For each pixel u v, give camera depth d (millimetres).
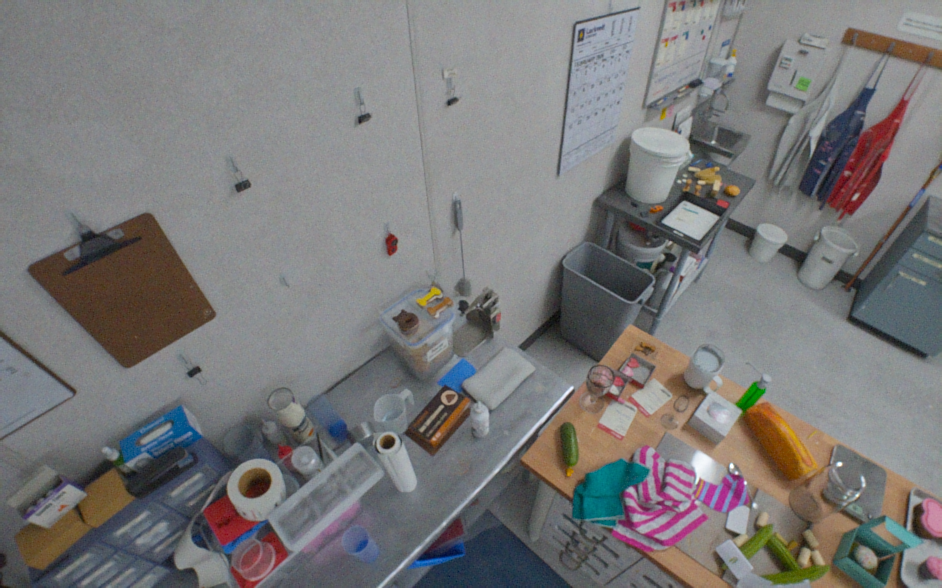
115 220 732
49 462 830
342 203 1122
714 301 2968
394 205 1268
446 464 1258
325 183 1051
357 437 1235
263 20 754
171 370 967
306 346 1278
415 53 1046
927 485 1983
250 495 1002
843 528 1077
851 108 2461
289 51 821
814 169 2803
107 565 843
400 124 1131
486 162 1487
